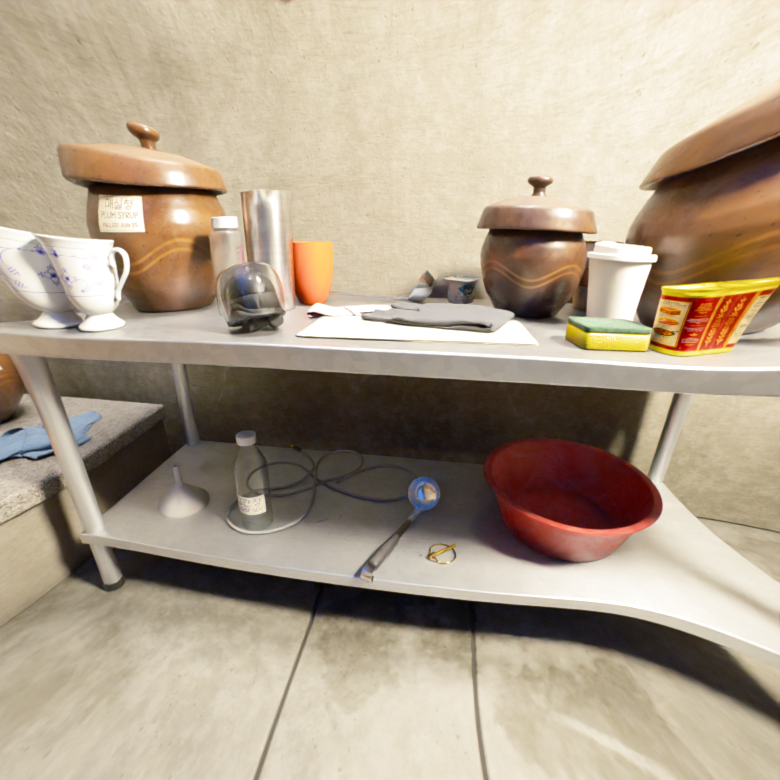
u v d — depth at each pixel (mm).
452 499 905
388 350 509
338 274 981
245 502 773
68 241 547
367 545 771
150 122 911
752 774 649
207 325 636
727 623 631
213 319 680
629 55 754
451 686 665
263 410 1167
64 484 825
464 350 507
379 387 1080
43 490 786
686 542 767
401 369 514
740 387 456
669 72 758
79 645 748
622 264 532
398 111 822
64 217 1033
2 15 909
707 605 650
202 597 835
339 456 1076
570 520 826
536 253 630
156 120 907
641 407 986
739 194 520
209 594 844
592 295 582
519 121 795
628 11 743
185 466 1025
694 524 816
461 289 804
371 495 917
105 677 696
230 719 624
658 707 671
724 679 728
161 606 809
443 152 840
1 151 1001
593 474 891
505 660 707
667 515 840
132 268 672
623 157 794
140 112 908
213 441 1239
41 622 800
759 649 616
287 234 709
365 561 733
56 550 848
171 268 686
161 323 655
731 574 711
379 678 679
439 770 573
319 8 790
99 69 898
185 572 898
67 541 867
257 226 682
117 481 999
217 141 900
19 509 756
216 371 1141
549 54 759
